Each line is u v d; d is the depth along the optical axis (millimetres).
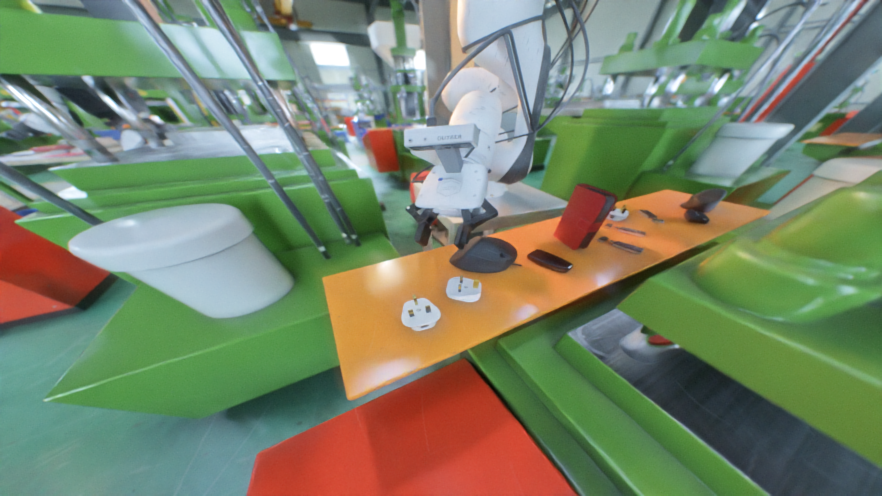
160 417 811
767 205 1285
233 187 752
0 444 752
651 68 1382
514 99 545
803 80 2841
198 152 832
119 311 675
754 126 1233
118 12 609
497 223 633
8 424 800
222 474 681
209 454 722
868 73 2513
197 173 750
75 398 496
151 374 539
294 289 745
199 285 540
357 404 837
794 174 3366
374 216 1017
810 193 986
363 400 848
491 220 614
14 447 745
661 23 9950
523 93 332
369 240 1015
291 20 9447
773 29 7745
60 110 599
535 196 743
